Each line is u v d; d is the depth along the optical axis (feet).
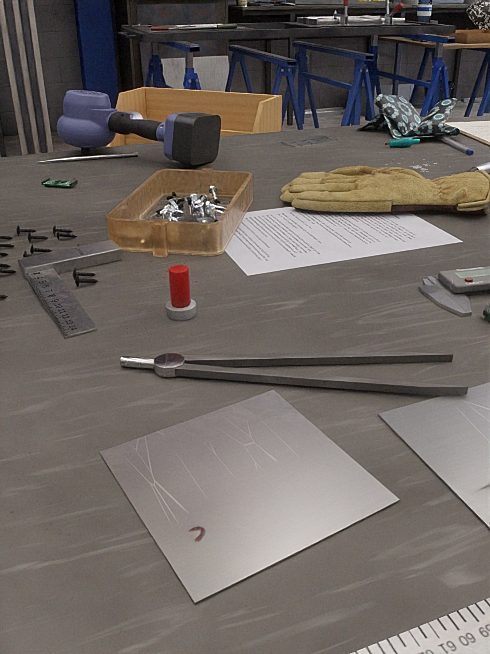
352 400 1.359
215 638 0.867
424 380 1.424
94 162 3.134
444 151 3.292
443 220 2.354
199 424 1.282
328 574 0.961
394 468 1.170
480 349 1.539
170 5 15.826
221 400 1.363
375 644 0.851
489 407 1.323
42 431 1.272
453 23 20.606
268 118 6.651
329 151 3.291
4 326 1.658
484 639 0.854
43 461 1.192
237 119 7.144
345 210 2.380
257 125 6.460
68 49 17.090
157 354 1.530
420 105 21.236
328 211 2.393
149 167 3.037
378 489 1.114
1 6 13.805
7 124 17.397
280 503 1.087
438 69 11.284
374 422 1.291
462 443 1.222
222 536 1.023
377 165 3.044
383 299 1.781
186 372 1.428
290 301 1.774
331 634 0.871
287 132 3.701
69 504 1.094
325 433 1.262
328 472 1.154
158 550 1.005
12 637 0.867
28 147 14.870
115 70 17.024
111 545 1.014
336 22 11.494
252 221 2.350
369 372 1.454
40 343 1.580
